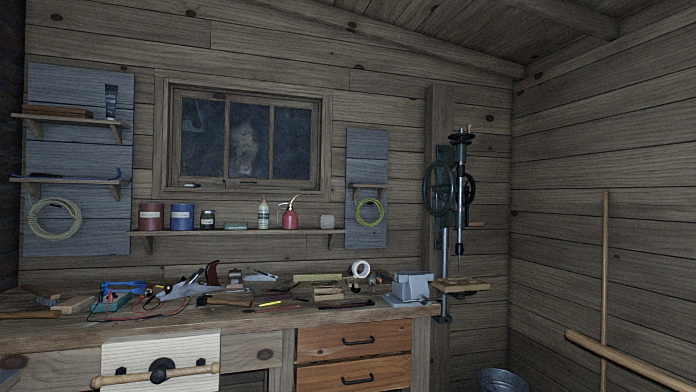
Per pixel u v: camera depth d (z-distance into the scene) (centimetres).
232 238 164.5
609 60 153.8
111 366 87.6
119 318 104.9
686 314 124.5
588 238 161.5
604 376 137.4
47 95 141.7
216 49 162.7
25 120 132.9
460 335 201.0
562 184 175.8
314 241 176.0
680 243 126.7
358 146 180.8
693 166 123.4
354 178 180.1
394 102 189.1
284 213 163.9
